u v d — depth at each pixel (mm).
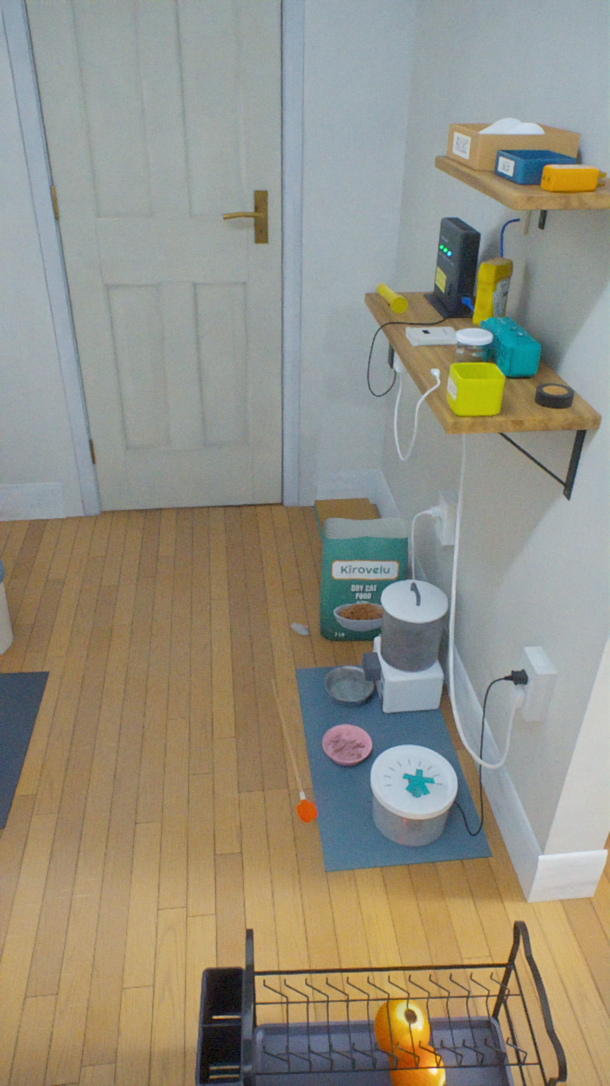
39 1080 1279
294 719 1964
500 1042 1260
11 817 1709
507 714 1636
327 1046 1267
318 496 2839
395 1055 1080
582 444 1233
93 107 2124
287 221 2318
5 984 1408
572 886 1535
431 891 1570
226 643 2209
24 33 2000
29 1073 1287
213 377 2577
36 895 1554
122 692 2039
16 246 2273
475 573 1801
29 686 2048
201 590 2420
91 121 2144
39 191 2201
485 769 1771
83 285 2369
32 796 1757
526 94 1384
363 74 2128
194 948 1467
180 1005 1380
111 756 1857
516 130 1157
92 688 2050
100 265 2343
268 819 1711
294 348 2532
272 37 2073
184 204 2275
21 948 1463
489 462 1669
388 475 2689
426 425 2163
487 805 1749
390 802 1602
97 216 2272
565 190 999
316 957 1455
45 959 1447
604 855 1494
